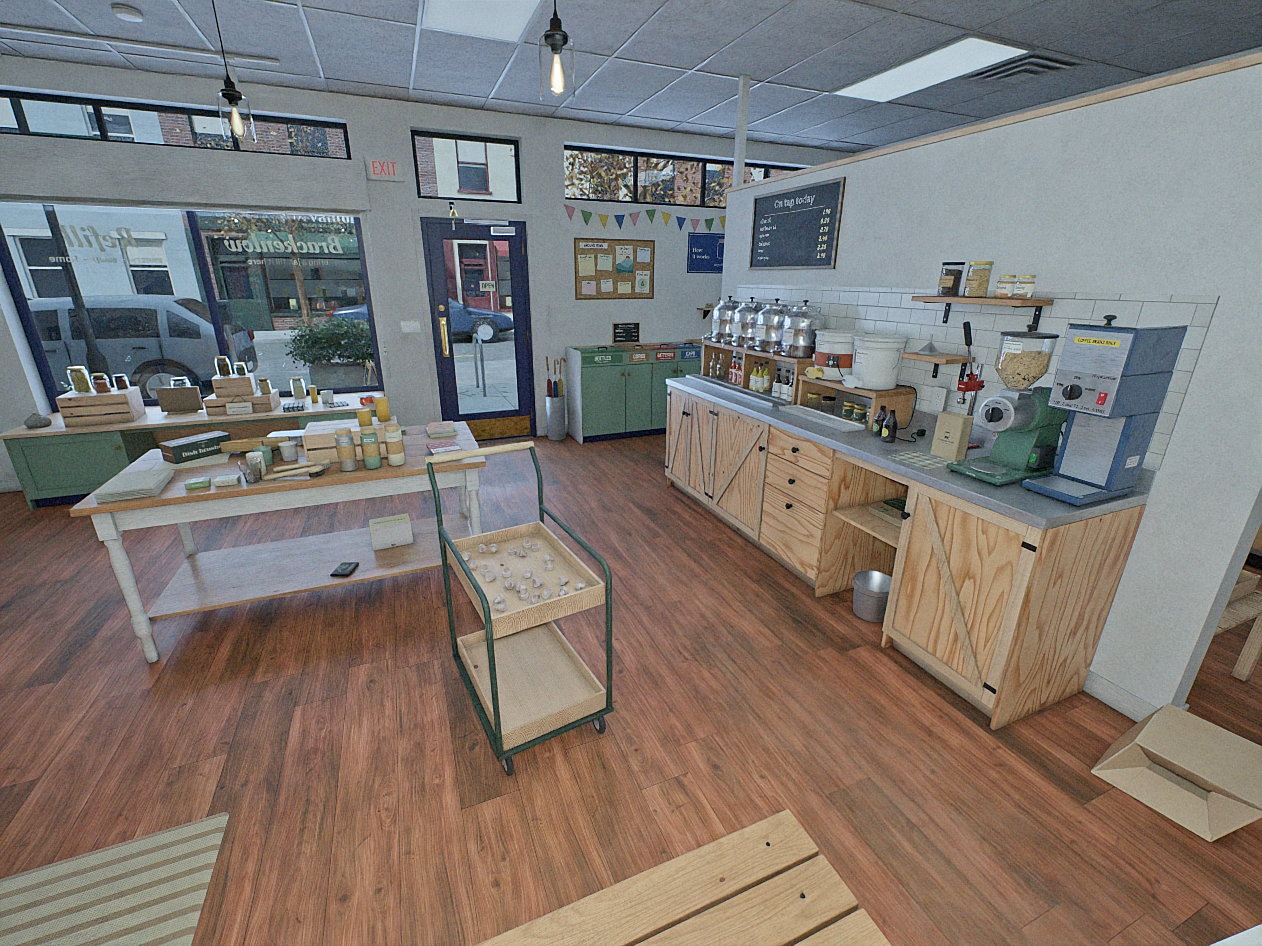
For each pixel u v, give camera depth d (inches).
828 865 45.96
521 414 226.76
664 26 125.39
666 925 41.85
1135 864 63.48
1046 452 82.79
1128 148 76.76
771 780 73.85
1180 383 74.29
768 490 126.02
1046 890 60.74
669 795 71.64
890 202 113.46
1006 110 186.50
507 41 132.23
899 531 100.60
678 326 242.35
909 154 108.12
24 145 146.27
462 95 173.10
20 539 139.75
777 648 100.14
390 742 79.55
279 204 171.13
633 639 102.42
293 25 125.80
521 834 66.54
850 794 71.91
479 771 74.97
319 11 119.03
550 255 211.88
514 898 59.69
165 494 88.98
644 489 174.72
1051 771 75.42
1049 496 77.60
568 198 213.08
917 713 85.35
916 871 62.61
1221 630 80.57
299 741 79.64
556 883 61.19
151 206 161.69
